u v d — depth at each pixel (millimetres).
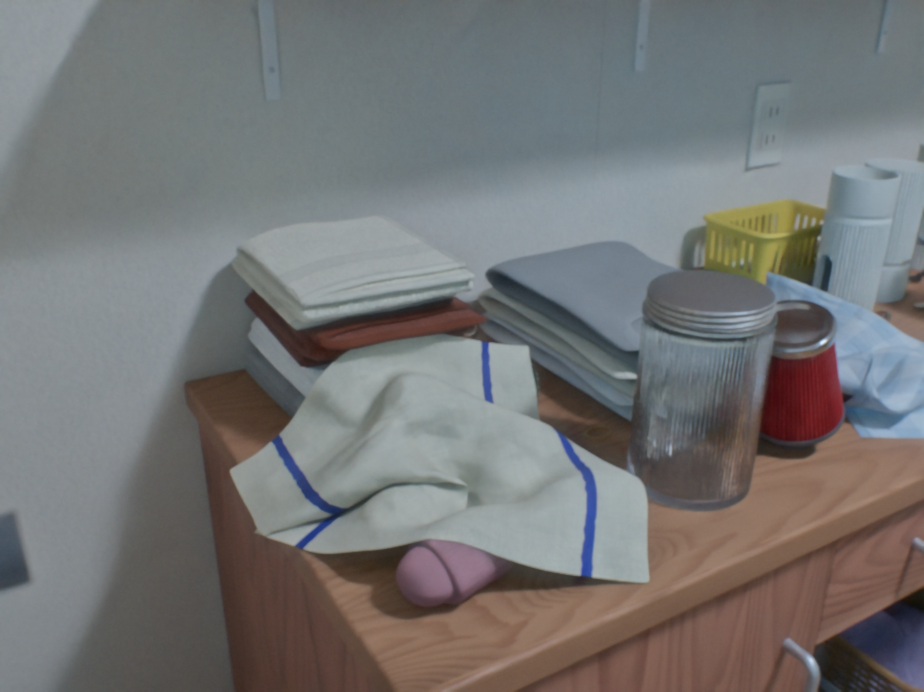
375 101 965
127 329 912
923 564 897
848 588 830
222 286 949
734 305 686
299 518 709
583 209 1171
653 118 1178
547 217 1145
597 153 1150
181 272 920
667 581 659
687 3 1139
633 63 1129
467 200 1072
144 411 953
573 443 765
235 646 1064
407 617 622
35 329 865
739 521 730
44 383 888
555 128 1102
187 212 901
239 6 857
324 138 949
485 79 1026
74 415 915
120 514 981
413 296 800
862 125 1409
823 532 736
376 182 1000
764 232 1330
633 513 683
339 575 664
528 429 759
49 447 913
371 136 977
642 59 1127
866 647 1476
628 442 847
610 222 1204
